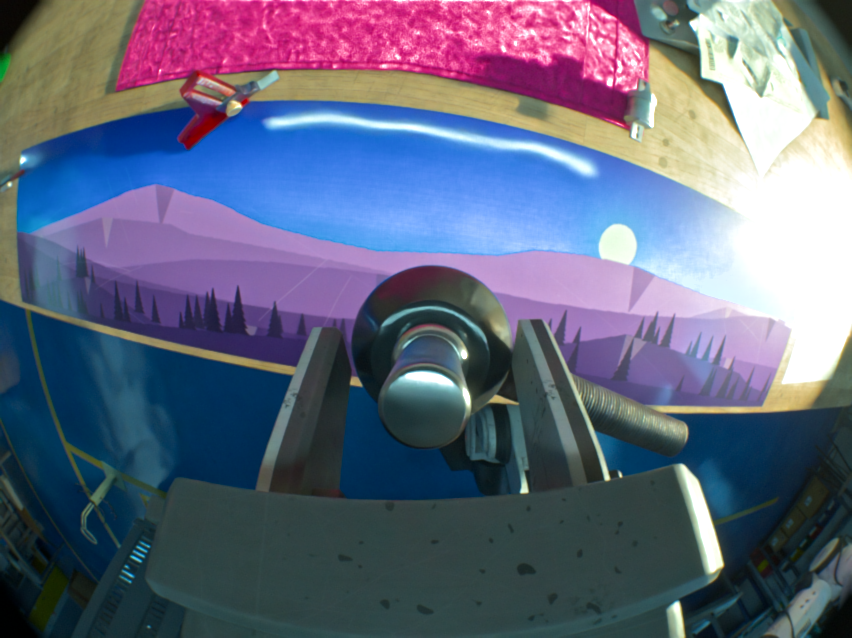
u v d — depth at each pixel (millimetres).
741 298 342
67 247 298
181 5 213
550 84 268
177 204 296
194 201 297
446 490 1570
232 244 313
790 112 234
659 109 274
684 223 313
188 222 303
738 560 2370
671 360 365
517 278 331
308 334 345
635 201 307
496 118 284
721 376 378
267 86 265
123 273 316
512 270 329
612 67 259
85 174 271
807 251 320
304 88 269
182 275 321
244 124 276
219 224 306
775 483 1878
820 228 306
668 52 249
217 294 329
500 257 324
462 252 322
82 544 2137
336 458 93
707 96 263
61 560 2650
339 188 301
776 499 1994
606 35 246
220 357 352
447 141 290
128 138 265
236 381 1367
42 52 175
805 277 333
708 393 386
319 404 84
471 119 283
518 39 253
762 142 272
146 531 1492
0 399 1472
